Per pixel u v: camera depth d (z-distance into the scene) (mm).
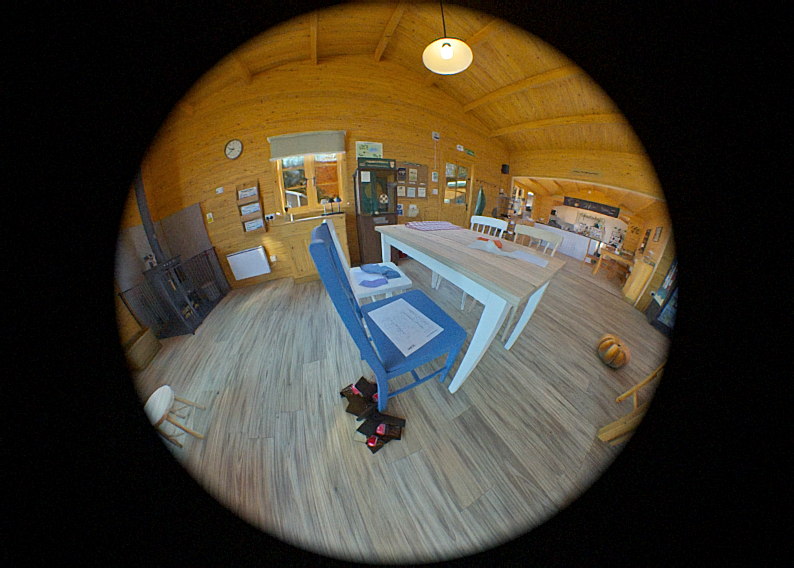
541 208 4338
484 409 592
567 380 569
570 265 2638
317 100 1113
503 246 711
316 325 1208
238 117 762
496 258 524
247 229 1523
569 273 2167
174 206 761
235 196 1232
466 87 1286
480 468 337
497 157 2609
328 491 267
